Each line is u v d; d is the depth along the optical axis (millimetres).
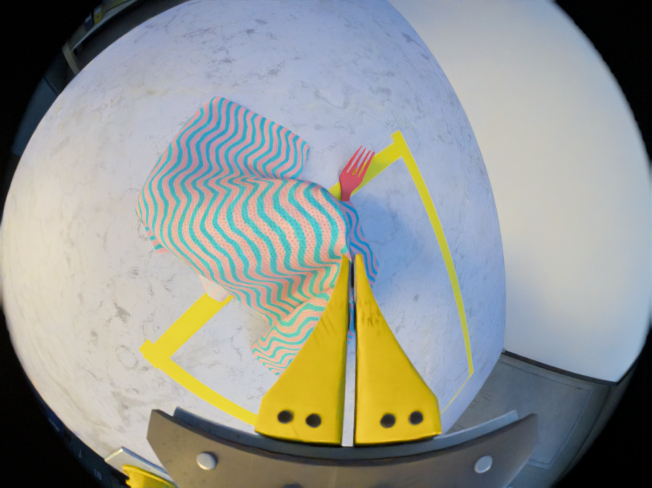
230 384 204
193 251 127
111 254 135
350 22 221
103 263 130
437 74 325
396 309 310
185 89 149
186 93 151
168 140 153
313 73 211
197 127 153
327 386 57
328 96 224
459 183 366
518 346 679
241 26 155
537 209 364
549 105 188
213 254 128
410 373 58
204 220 125
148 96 129
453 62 300
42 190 62
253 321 213
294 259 132
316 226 122
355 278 108
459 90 345
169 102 144
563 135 199
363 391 55
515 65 191
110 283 135
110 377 124
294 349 168
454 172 355
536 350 575
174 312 173
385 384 56
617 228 130
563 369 423
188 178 145
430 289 347
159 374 162
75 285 108
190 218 124
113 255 137
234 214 125
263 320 218
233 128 178
